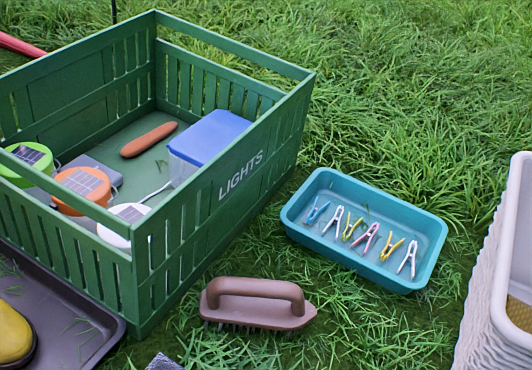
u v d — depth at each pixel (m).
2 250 0.697
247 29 1.292
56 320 0.639
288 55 1.133
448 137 1.081
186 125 0.996
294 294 0.631
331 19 1.436
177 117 1.008
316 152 0.976
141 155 0.906
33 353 0.586
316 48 1.251
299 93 0.758
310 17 1.430
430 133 1.006
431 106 1.152
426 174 0.989
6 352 0.564
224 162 0.616
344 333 0.671
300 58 1.223
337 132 1.054
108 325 0.638
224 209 0.690
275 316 0.654
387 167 0.947
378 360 0.650
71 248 0.591
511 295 0.737
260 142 0.703
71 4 1.259
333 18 1.406
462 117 1.170
